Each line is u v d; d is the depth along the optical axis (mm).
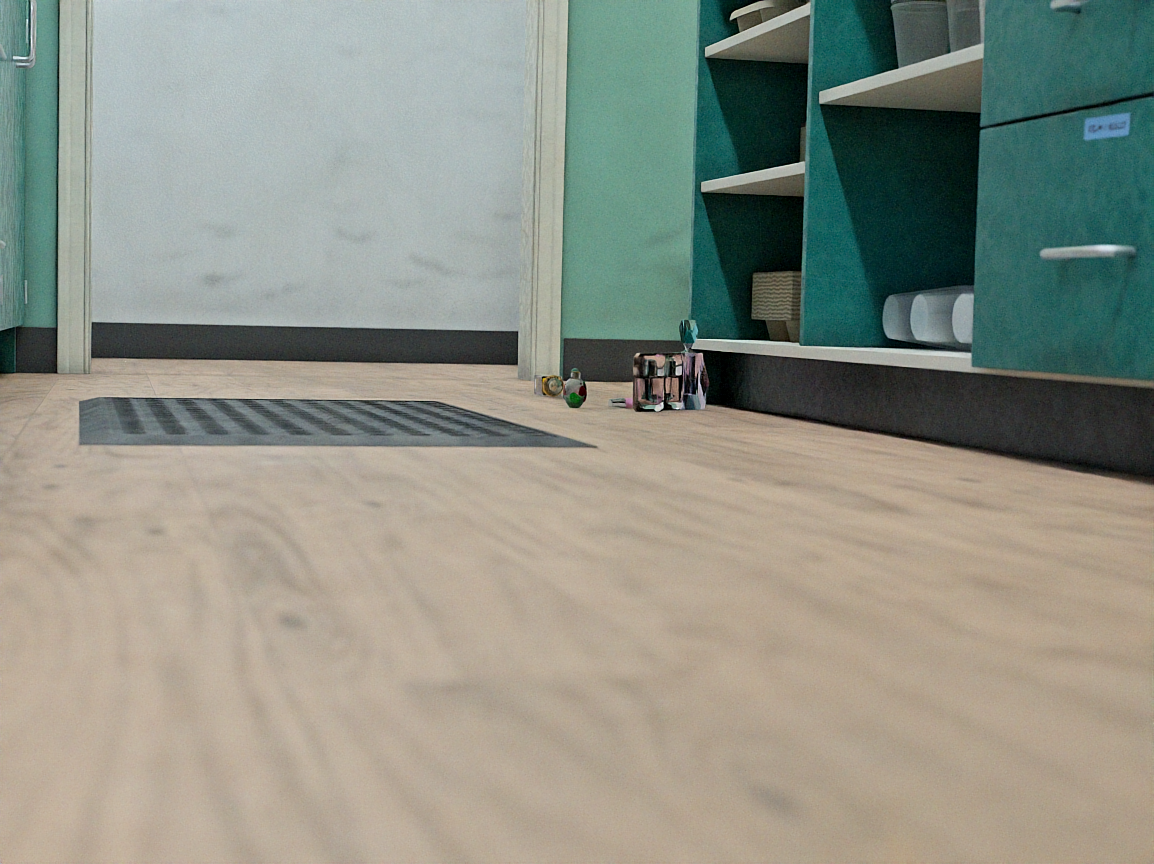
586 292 4300
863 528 1431
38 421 2437
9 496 1509
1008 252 2121
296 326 5311
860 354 2585
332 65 5287
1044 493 1763
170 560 1159
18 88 3660
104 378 3825
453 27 5364
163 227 5205
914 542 1349
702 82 3319
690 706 765
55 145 3992
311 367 4816
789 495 1681
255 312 5283
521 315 4360
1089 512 1595
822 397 2883
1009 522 1499
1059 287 2006
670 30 4306
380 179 5343
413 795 615
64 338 4009
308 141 5286
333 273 5329
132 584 1057
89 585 1049
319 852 548
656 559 1220
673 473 1882
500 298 5453
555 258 4261
